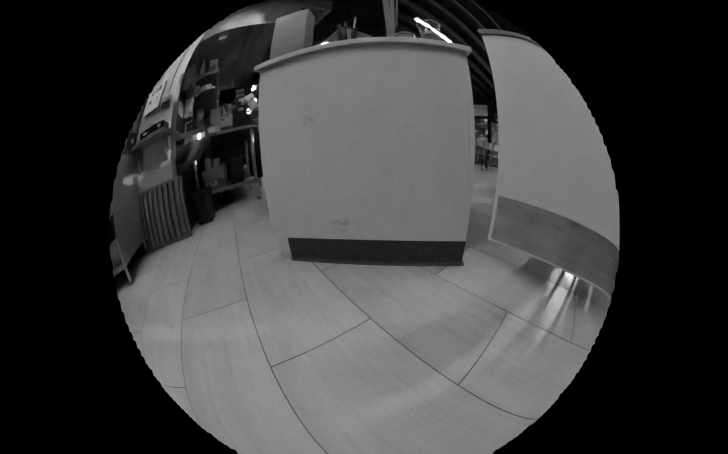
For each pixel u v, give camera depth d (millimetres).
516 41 206
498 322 430
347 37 473
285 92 545
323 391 307
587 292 359
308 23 415
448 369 337
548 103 274
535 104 319
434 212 664
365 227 722
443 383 305
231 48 1153
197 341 355
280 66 495
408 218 687
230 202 2047
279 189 704
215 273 696
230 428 145
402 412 255
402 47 433
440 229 686
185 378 213
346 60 479
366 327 485
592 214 255
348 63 484
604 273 199
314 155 637
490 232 614
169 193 921
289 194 707
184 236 1050
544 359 251
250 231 1135
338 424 233
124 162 306
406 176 628
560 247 387
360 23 1617
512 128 429
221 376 281
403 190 649
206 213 1336
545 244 437
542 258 453
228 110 1524
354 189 670
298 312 535
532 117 352
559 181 350
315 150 629
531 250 487
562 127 271
